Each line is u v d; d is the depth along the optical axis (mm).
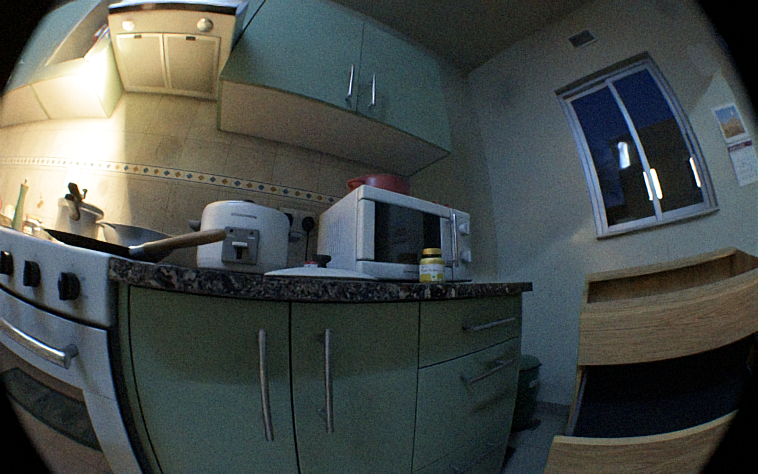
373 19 1489
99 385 139
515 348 655
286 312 343
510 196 1643
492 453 550
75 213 309
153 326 233
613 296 672
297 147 1008
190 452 206
